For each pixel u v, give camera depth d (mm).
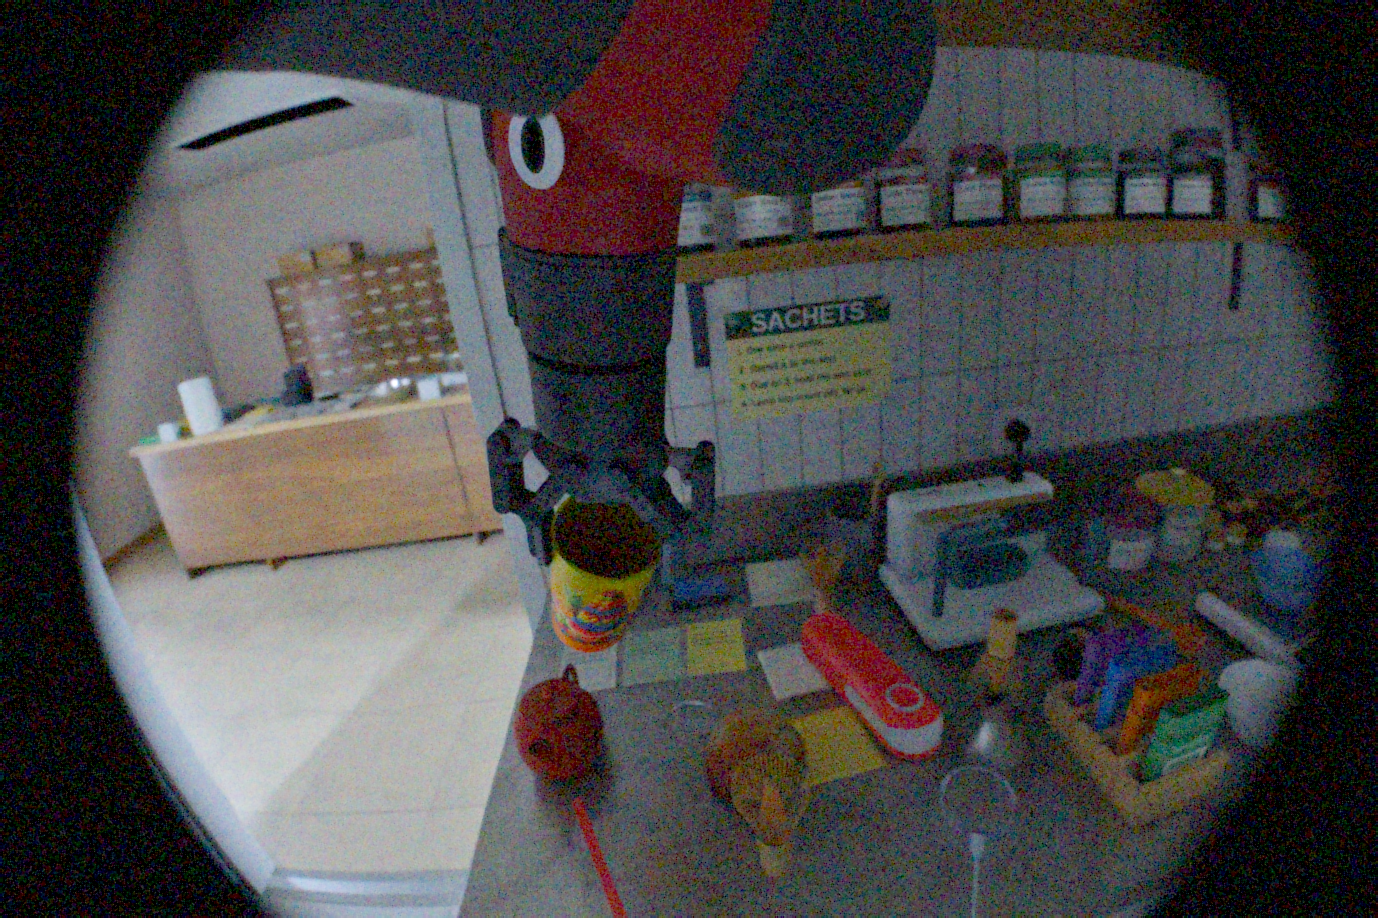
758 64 96
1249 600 594
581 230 229
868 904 404
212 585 2892
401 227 4443
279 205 4260
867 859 440
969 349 882
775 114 109
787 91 104
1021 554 716
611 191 219
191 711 1877
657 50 87
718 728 545
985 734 515
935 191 798
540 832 496
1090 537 655
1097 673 493
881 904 402
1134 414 952
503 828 502
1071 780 476
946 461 943
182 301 4223
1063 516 550
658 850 471
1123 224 620
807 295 830
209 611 2615
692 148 121
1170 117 786
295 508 2896
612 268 241
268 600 2690
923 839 450
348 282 4207
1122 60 752
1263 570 608
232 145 3320
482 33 70
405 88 79
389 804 1498
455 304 777
